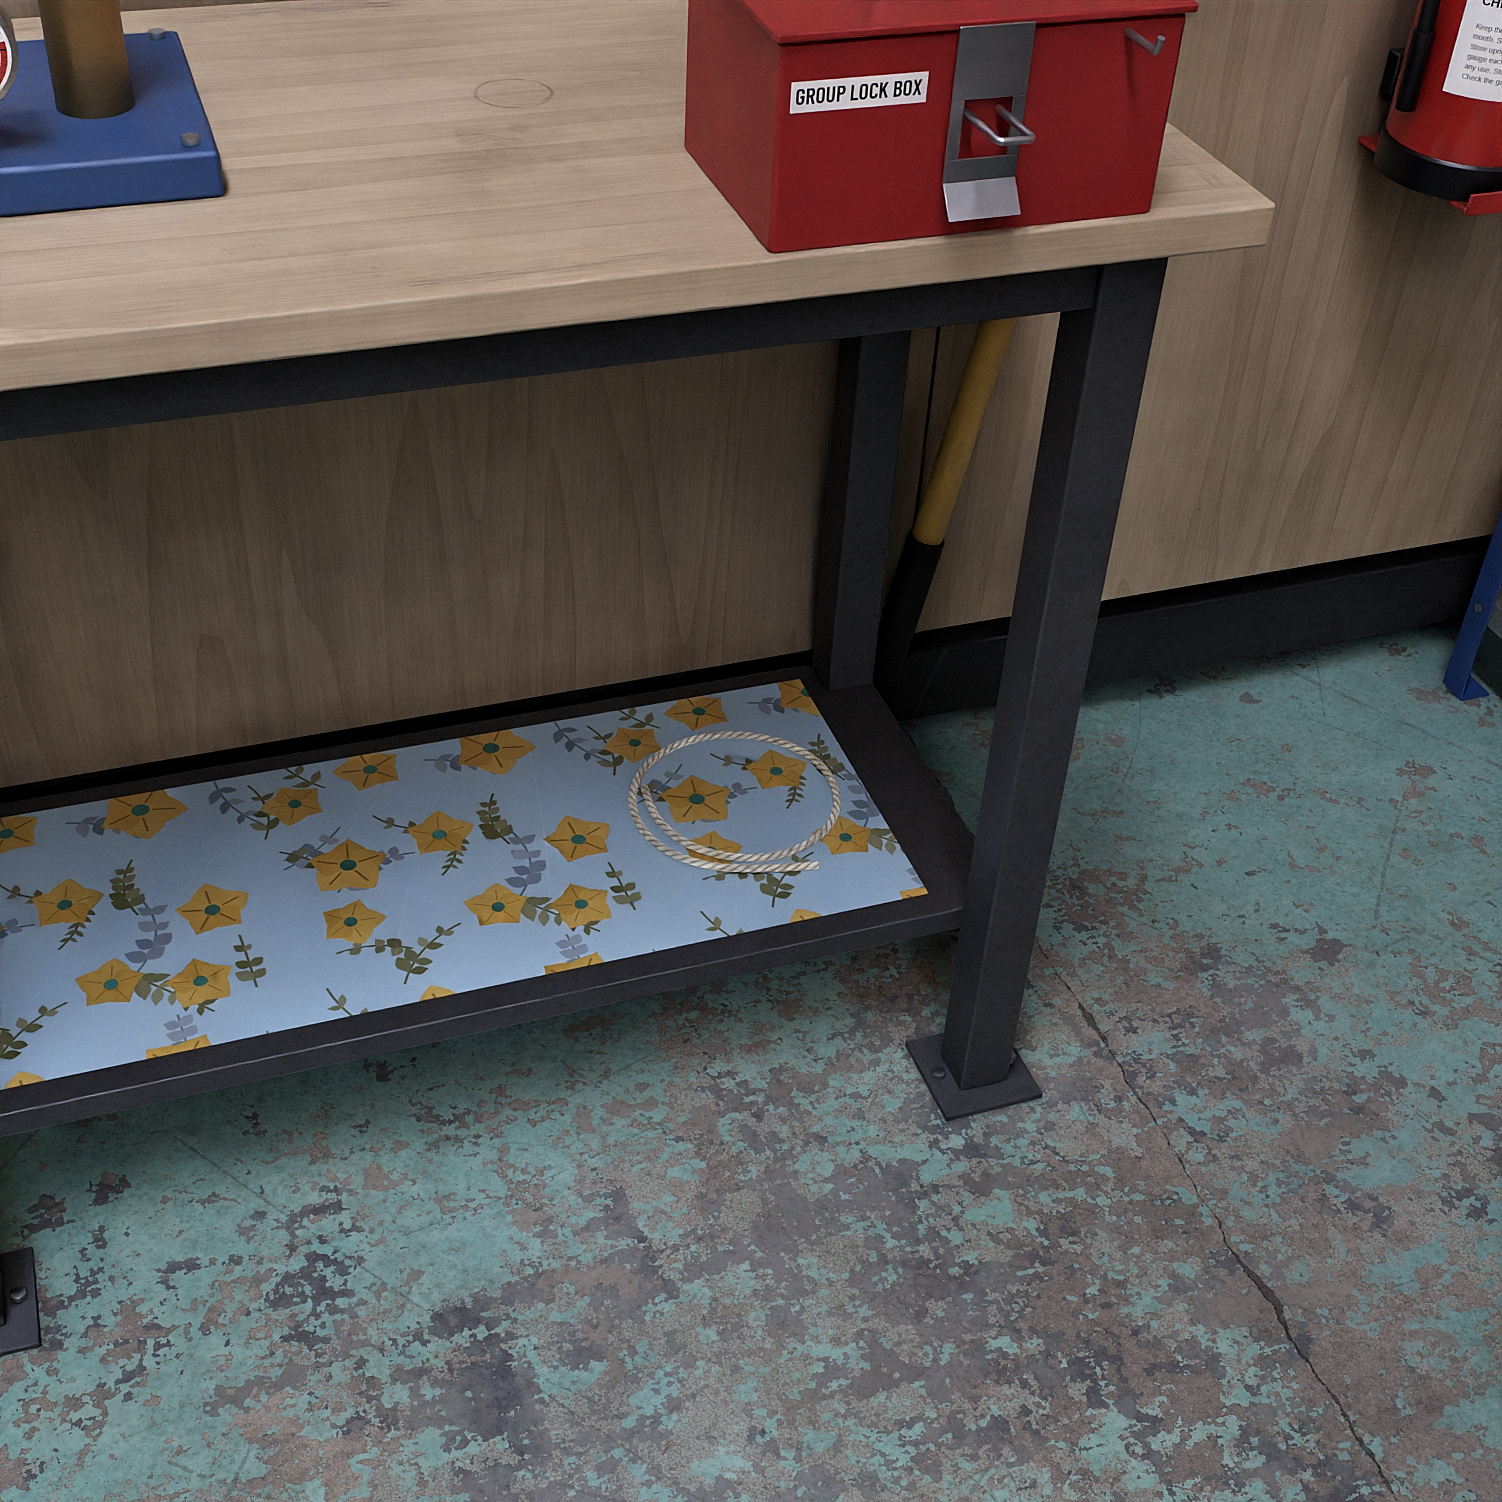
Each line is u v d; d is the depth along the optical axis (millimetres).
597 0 1506
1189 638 2268
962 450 1882
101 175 1158
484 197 1210
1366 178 1920
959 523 2020
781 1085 1838
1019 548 2070
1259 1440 1569
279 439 1703
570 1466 1523
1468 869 2123
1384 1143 1816
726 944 1698
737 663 2104
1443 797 2218
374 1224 1693
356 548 1798
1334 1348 1639
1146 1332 1643
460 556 1841
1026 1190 1754
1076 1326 1645
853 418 1792
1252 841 2143
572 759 1885
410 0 1486
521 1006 1635
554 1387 1577
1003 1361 1615
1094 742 2268
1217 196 1263
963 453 1884
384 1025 1606
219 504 1723
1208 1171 1781
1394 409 2126
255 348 1086
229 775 1844
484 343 1193
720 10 1169
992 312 1304
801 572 1991
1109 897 2062
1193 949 2006
